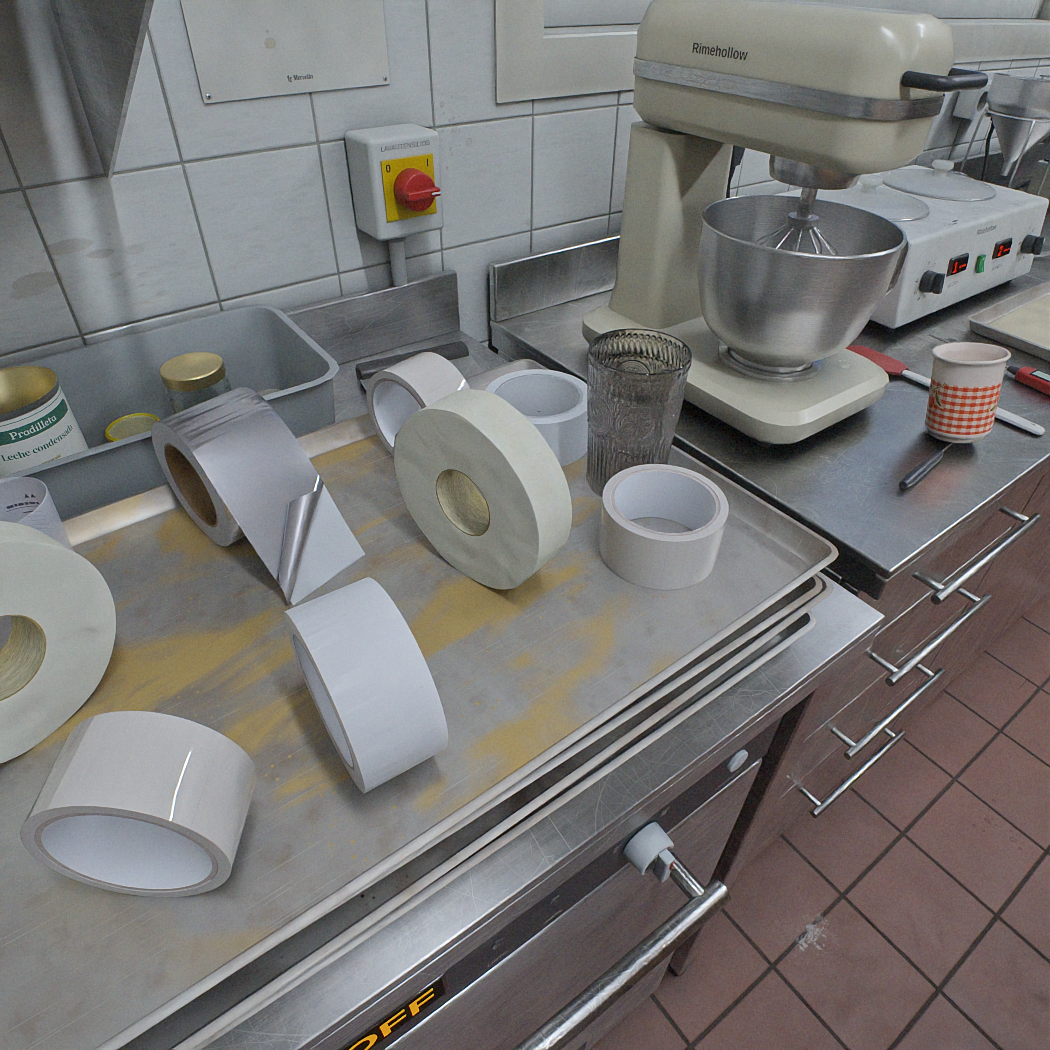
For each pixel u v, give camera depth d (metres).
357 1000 0.365
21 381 0.663
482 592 0.515
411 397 0.652
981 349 0.766
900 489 0.720
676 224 0.827
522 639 0.480
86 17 0.464
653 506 0.575
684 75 0.709
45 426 0.620
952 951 1.189
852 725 1.024
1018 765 1.469
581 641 0.480
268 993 0.330
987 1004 1.124
